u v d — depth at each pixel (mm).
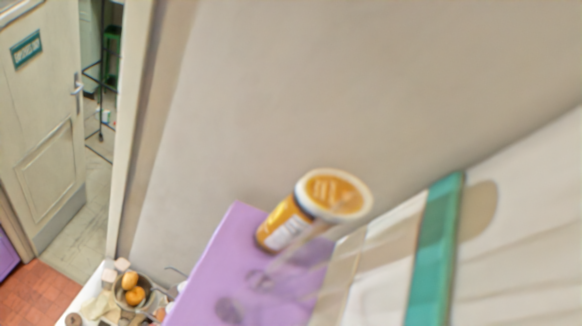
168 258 819
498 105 253
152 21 352
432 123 286
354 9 256
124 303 944
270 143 394
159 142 502
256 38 312
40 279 2027
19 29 954
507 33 222
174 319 378
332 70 297
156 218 693
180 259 785
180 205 605
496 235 232
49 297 1961
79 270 2054
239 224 448
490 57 236
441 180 314
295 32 290
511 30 220
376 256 345
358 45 272
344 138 339
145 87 433
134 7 344
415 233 308
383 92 289
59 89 1293
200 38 341
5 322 1884
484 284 219
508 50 228
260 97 355
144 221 735
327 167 376
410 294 264
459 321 220
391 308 280
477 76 247
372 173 352
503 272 211
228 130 413
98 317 922
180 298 392
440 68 255
